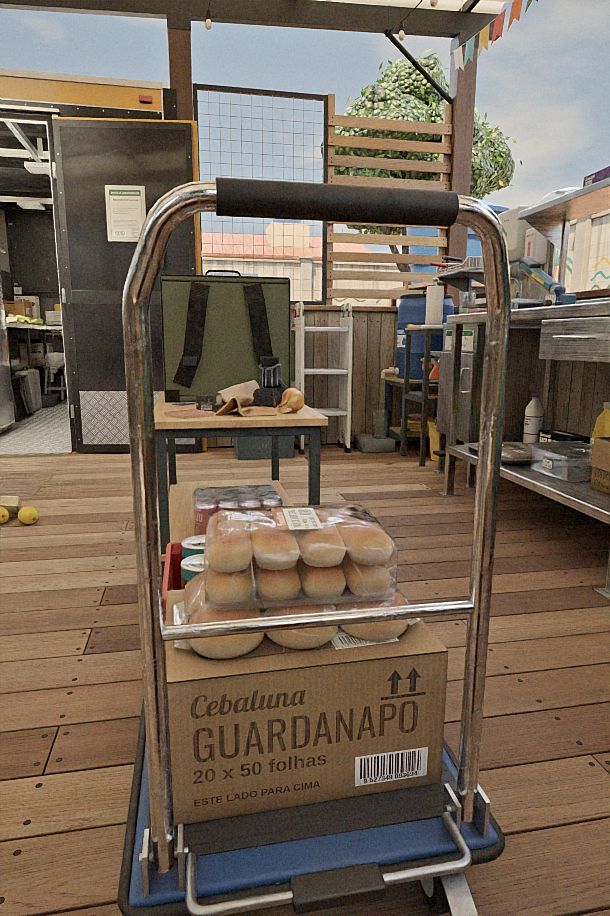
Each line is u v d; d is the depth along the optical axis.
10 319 6.228
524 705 1.270
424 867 0.657
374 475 3.414
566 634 1.579
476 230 0.568
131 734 1.169
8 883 0.848
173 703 0.717
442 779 0.835
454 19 4.022
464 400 3.113
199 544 1.210
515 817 0.971
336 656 0.769
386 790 0.811
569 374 2.989
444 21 4.011
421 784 0.822
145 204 3.702
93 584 1.879
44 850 0.903
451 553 2.172
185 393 2.027
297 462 3.761
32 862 0.882
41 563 2.051
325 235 4.132
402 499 2.903
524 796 1.016
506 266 0.591
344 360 4.060
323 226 4.118
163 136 3.631
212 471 3.490
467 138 4.156
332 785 0.790
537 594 1.826
